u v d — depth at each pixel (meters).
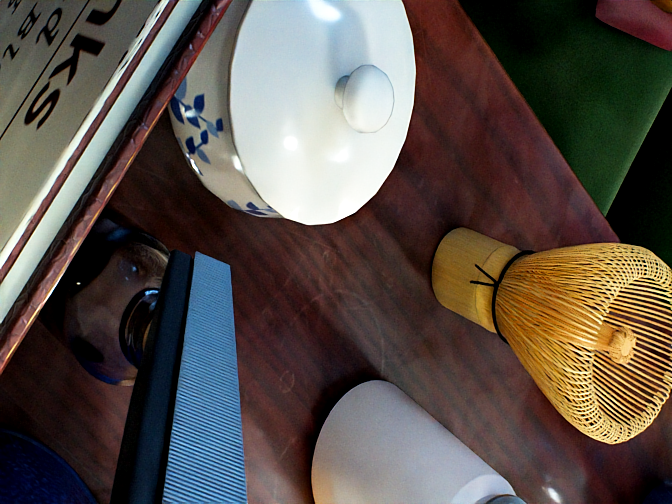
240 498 0.068
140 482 0.066
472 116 0.493
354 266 0.472
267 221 0.445
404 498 0.426
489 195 0.507
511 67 0.790
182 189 0.421
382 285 0.482
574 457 0.570
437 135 0.484
